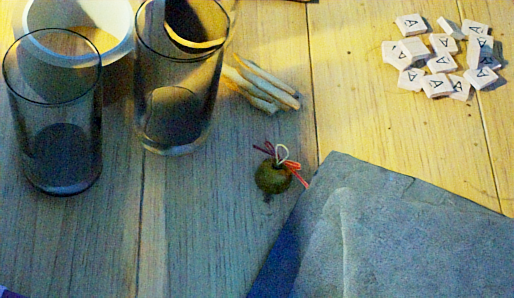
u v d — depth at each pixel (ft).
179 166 1.848
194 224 1.771
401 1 2.141
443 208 1.664
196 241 1.750
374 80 1.999
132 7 1.881
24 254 1.719
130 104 1.934
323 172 1.789
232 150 1.876
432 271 1.607
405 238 1.631
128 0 1.892
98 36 2.041
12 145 1.861
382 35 2.076
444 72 2.008
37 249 1.726
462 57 2.047
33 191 1.800
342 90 1.979
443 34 2.064
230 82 1.933
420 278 1.600
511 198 1.835
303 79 1.992
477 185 1.850
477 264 1.610
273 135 1.902
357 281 1.573
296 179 1.841
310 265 1.634
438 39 2.054
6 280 1.687
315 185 1.773
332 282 1.620
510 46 2.072
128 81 1.908
